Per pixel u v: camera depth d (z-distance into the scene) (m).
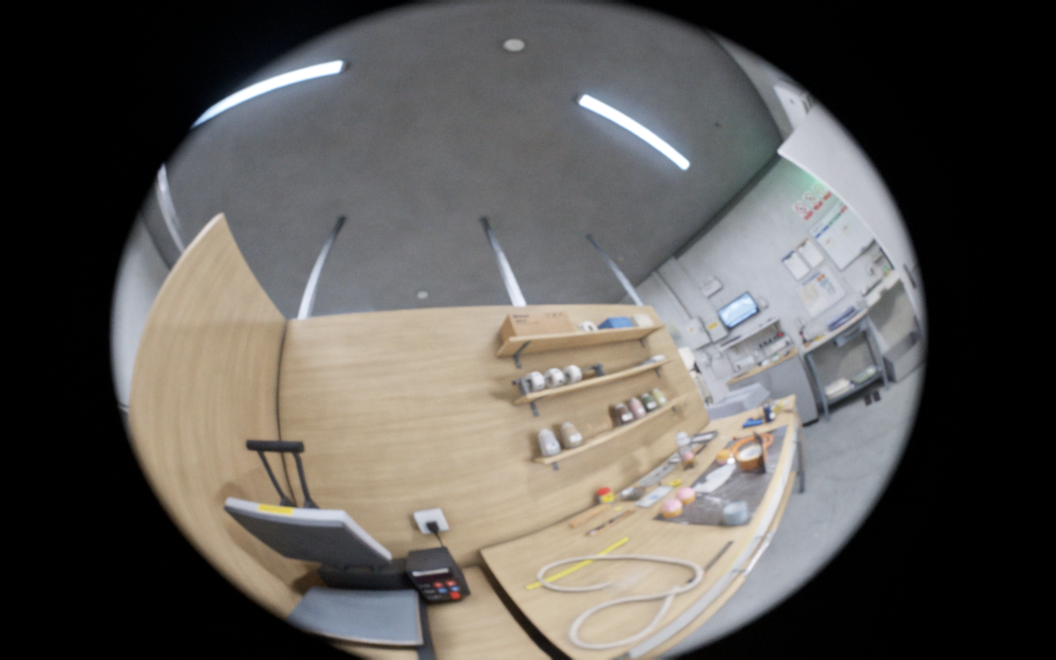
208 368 0.204
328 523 0.172
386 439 0.619
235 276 0.311
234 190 0.396
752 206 1.377
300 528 0.138
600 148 1.082
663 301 2.906
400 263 1.748
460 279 2.200
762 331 1.669
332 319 0.758
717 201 1.631
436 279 2.094
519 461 0.726
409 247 1.619
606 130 0.924
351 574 0.179
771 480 0.264
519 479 0.686
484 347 0.939
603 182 1.403
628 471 0.819
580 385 0.813
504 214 1.575
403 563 0.298
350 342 0.745
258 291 0.448
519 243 1.932
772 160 0.782
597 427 0.901
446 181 1.164
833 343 0.830
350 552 0.178
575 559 0.331
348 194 0.976
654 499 0.547
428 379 0.787
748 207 1.430
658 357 1.202
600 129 0.917
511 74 0.475
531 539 0.511
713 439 0.844
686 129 0.808
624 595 0.141
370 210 1.168
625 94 0.597
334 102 0.322
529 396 0.725
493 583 0.386
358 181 0.922
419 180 1.093
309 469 0.444
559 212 1.665
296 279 1.393
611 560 0.289
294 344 0.640
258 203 0.624
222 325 0.272
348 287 1.769
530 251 2.069
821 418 0.771
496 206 1.482
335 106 0.353
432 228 1.516
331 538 0.164
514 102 0.686
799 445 0.511
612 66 0.370
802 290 1.136
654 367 1.157
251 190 0.503
